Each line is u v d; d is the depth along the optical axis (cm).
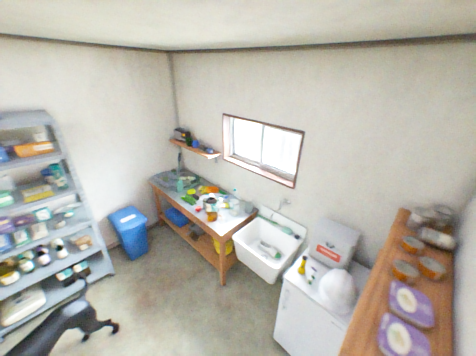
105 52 202.0
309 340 150.8
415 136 117.2
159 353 177.3
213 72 207.2
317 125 152.4
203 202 218.9
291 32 92.9
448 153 110.7
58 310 148.4
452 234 110.2
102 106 214.2
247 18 68.5
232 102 202.6
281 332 172.6
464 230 99.3
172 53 241.5
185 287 228.0
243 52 175.8
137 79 229.3
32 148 163.8
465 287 75.1
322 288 139.2
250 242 219.2
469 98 100.1
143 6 59.4
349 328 101.1
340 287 129.1
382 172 133.8
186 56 227.2
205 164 270.7
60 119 194.4
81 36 144.1
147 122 252.5
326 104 143.5
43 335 137.8
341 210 161.2
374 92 123.2
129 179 259.8
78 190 185.3
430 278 85.9
